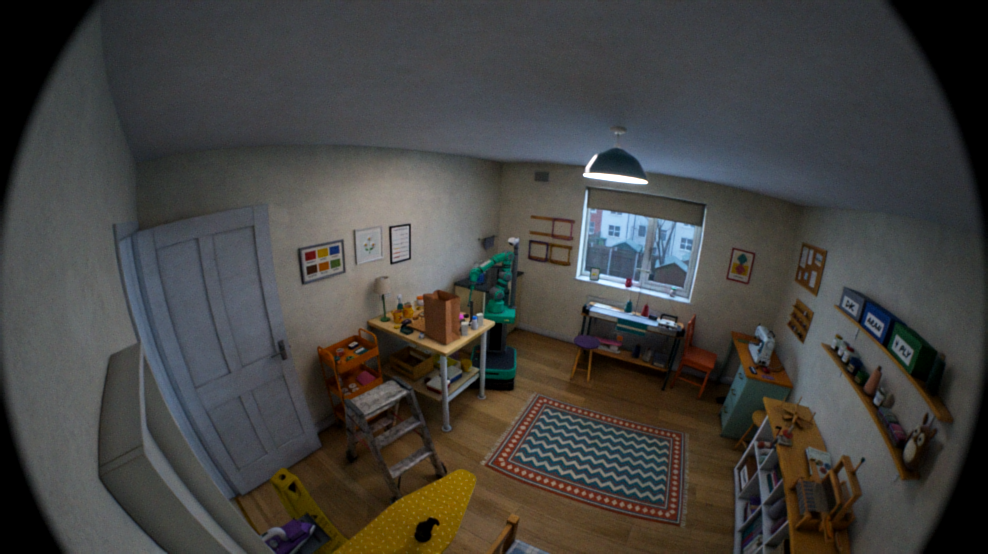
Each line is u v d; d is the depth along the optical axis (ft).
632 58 1.784
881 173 1.317
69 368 0.299
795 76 1.008
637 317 10.532
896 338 1.793
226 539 1.324
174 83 1.133
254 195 5.152
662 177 10.043
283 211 5.887
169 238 3.338
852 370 3.100
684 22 1.066
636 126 3.979
